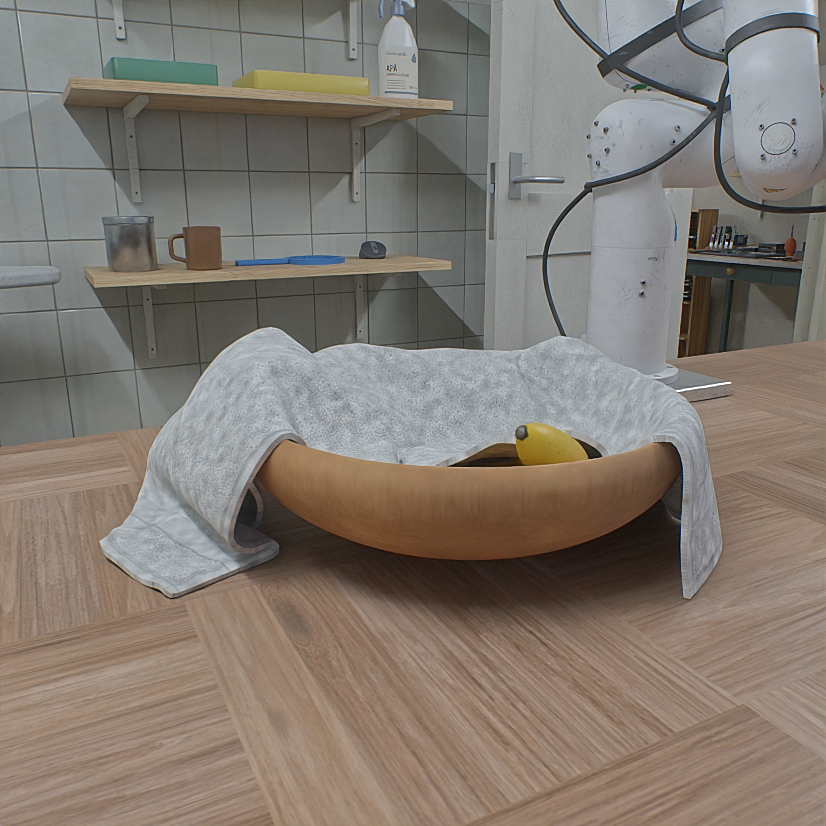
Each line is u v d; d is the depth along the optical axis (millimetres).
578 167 2024
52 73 1569
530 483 374
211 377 501
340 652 385
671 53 799
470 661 377
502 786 297
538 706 344
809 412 812
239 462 431
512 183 1858
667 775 302
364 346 622
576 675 366
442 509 375
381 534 398
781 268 3280
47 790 296
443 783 298
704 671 369
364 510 388
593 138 829
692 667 372
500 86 1774
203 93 1455
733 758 311
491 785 297
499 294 1917
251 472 422
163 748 318
